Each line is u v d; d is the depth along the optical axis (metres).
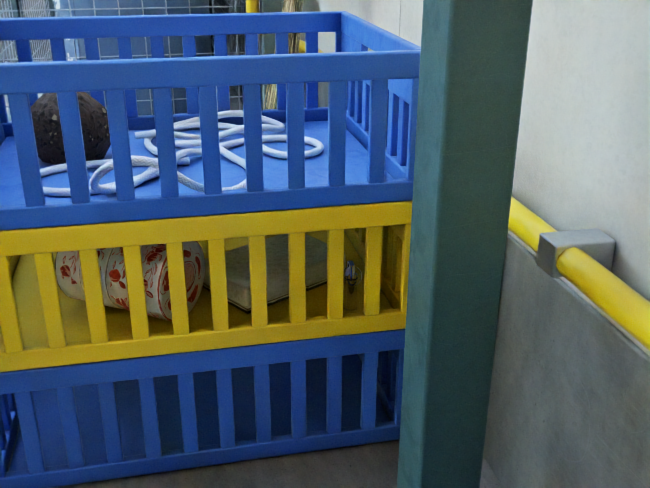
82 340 0.858
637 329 0.517
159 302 0.850
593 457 0.685
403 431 0.695
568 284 0.715
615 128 0.620
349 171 0.907
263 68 0.739
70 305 0.935
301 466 0.927
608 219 0.641
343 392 1.047
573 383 0.710
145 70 0.716
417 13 1.063
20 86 0.698
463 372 0.624
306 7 1.827
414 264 0.623
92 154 0.915
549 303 0.743
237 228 0.799
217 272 0.816
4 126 1.041
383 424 0.952
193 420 0.884
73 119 0.720
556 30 0.699
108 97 0.719
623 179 0.615
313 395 1.040
